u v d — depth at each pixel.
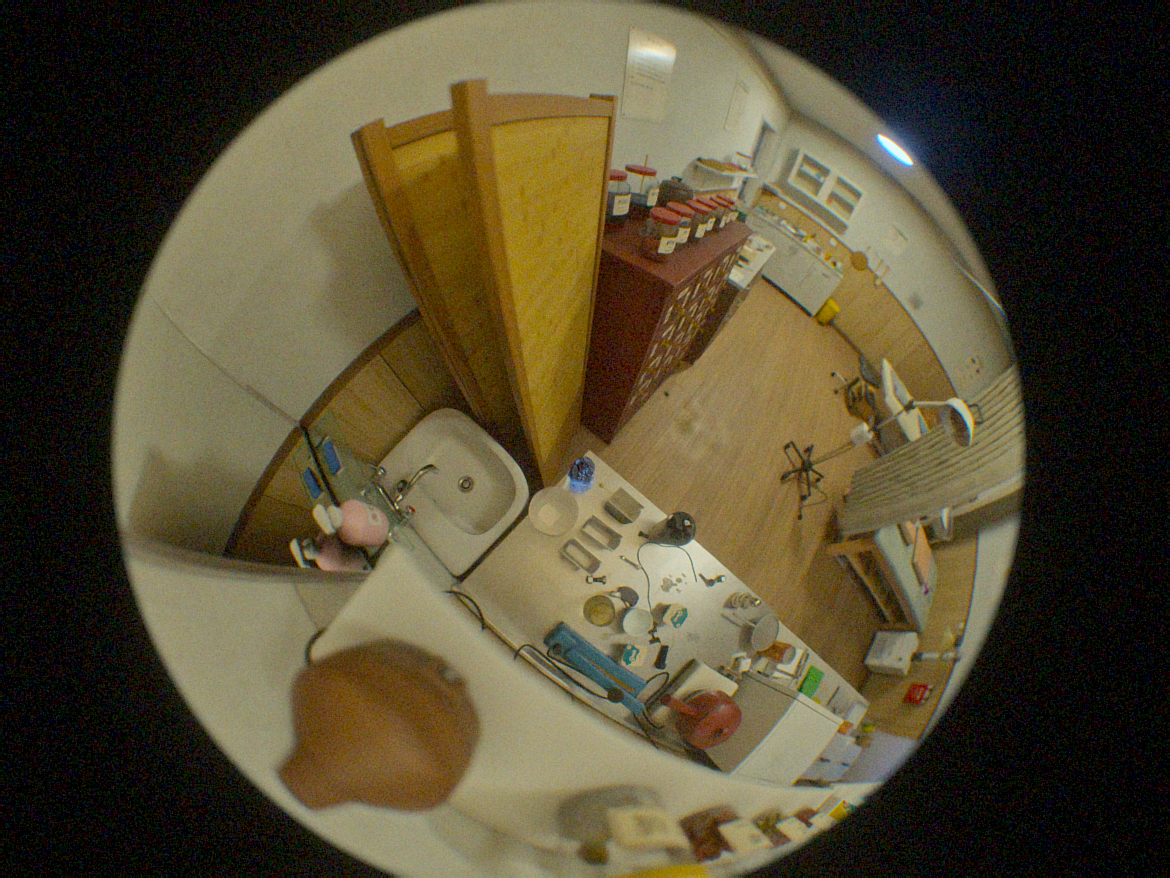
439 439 1.001
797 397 1.999
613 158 0.614
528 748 0.131
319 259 0.309
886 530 0.962
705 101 0.430
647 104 0.408
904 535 0.909
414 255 0.334
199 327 0.129
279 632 0.131
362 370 0.600
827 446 1.837
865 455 1.824
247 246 0.143
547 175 0.266
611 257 0.692
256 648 0.088
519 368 0.496
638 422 1.844
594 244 0.605
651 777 0.115
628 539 0.769
